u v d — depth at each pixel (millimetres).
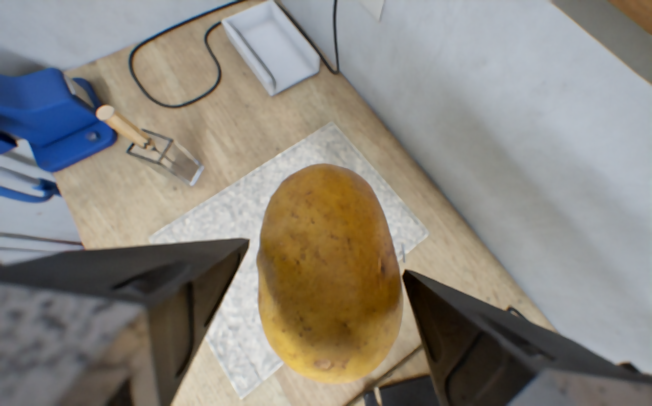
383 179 420
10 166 548
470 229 406
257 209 396
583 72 190
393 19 314
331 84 475
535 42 205
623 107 182
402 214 404
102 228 381
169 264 59
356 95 471
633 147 189
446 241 399
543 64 208
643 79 166
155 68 468
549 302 357
